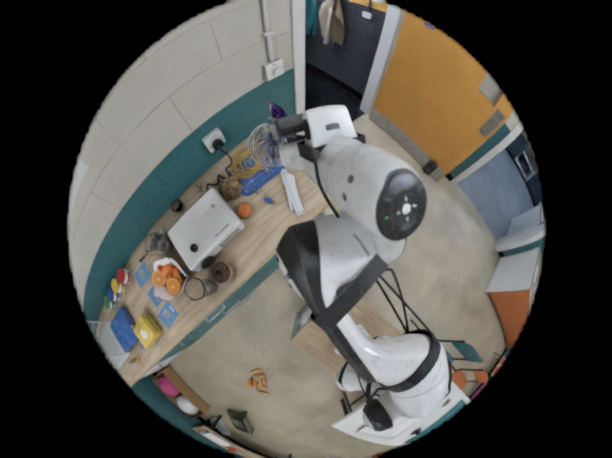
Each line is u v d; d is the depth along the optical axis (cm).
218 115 73.5
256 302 165.0
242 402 142.5
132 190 63.3
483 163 131.7
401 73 122.8
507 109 57.7
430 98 121.2
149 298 82.1
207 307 82.5
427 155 172.6
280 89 86.1
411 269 170.9
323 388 148.2
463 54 55.8
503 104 58.8
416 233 177.7
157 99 44.6
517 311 106.8
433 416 73.7
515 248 139.1
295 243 24.4
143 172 62.8
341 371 60.0
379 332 94.4
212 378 147.5
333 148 25.3
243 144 98.8
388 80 139.7
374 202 18.0
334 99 208.8
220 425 131.0
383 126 193.4
